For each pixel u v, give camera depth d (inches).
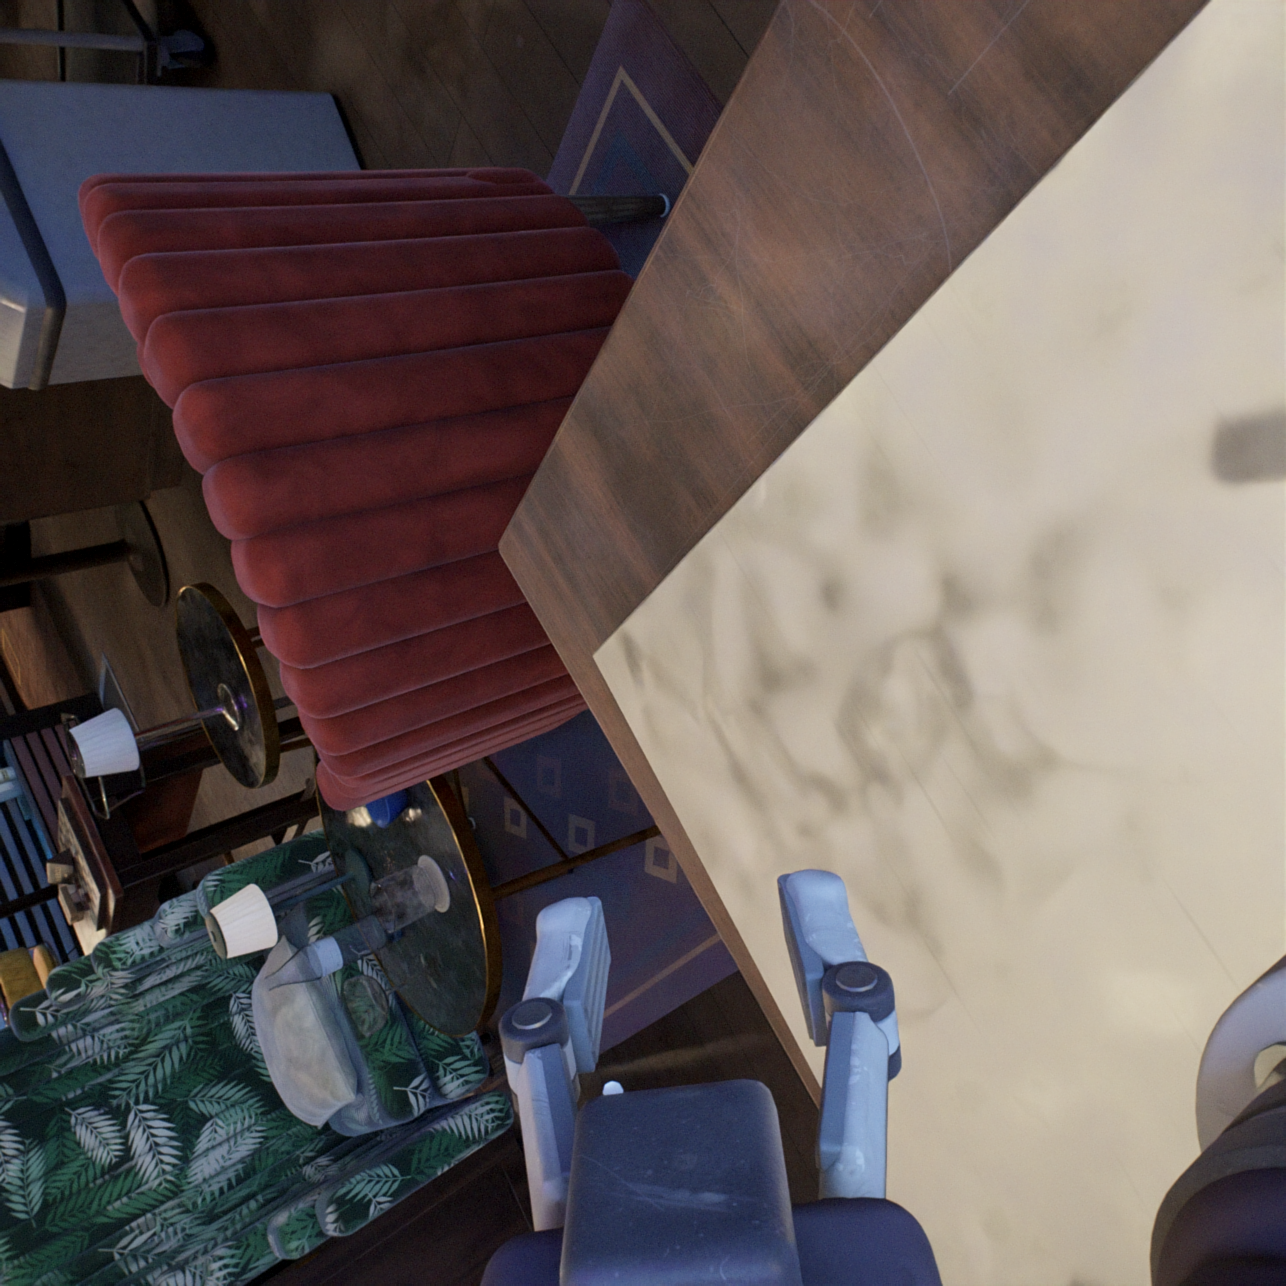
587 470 23.65
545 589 26.36
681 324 20.12
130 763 76.04
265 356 41.72
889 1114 20.95
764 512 18.94
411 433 44.19
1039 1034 17.56
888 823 18.75
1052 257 13.87
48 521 212.24
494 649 48.62
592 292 50.67
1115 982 16.19
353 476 42.51
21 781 212.60
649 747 23.73
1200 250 12.60
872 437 16.71
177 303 41.20
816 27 16.31
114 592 189.63
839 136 16.47
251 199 46.65
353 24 81.52
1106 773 15.28
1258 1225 10.04
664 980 85.27
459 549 45.56
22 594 247.23
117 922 99.90
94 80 105.36
